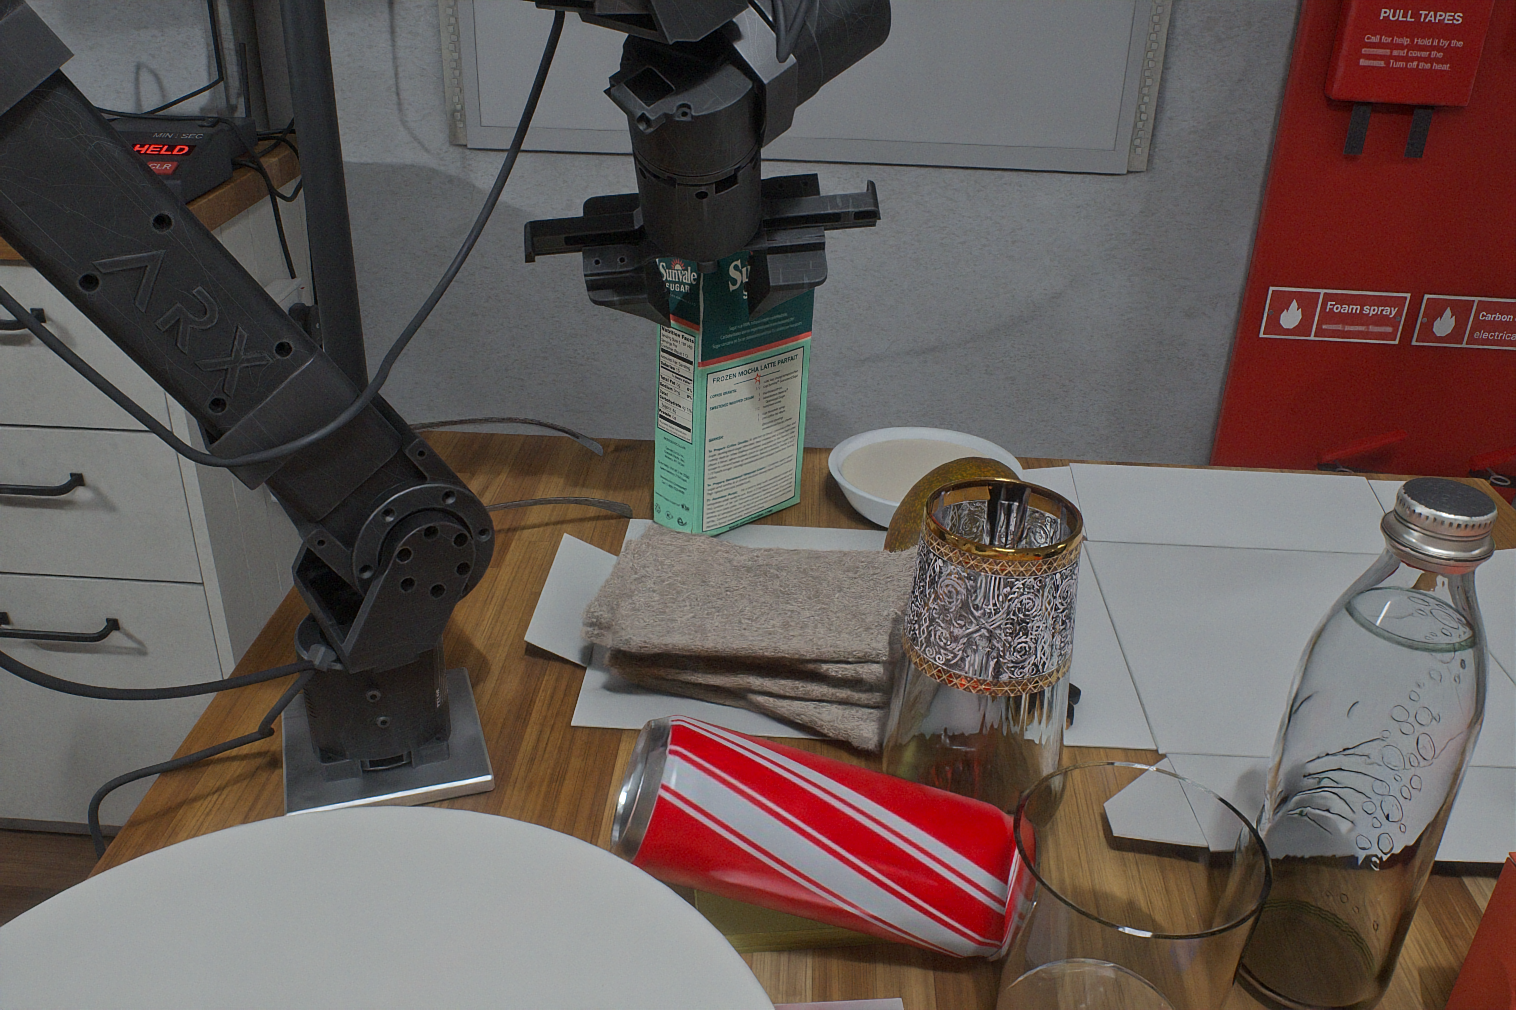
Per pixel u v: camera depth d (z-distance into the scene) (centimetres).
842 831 43.4
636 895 35.2
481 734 57.1
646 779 42.6
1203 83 175.8
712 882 43.3
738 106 50.3
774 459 76.0
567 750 57.6
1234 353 182.3
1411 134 163.6
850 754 57.9
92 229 39.8
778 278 61.6
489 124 182.3
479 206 188.9
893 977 46.5
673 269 68.5
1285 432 186.3
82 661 157.0
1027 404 199.3
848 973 46.6
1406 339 178.8
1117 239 186.6
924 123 179.3
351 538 49.4
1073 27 172.4
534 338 198.3
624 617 58.5
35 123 37.7
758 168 56.1
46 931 33.3
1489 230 171.1
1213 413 198.4
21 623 154.8
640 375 200.5
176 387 43.3
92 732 162.2
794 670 59.5
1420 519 37.4
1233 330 191.9
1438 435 185.3
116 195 39.8
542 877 35.8
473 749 56.1
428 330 198.7
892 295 192.1
